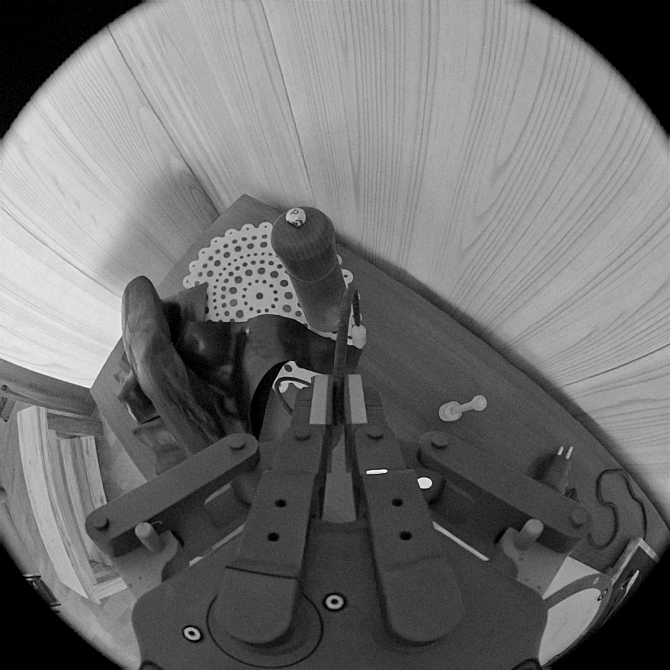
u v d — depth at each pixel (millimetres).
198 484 64
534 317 261
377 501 56
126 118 332
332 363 344
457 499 81
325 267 231
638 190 79
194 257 414
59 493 740
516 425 303
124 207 477
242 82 219
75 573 580
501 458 295
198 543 64
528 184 152
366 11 92
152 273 663
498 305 295
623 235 113
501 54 79
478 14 59
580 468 271
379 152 226
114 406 362
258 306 376
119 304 618
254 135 310
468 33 77
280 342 316
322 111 215
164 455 330
